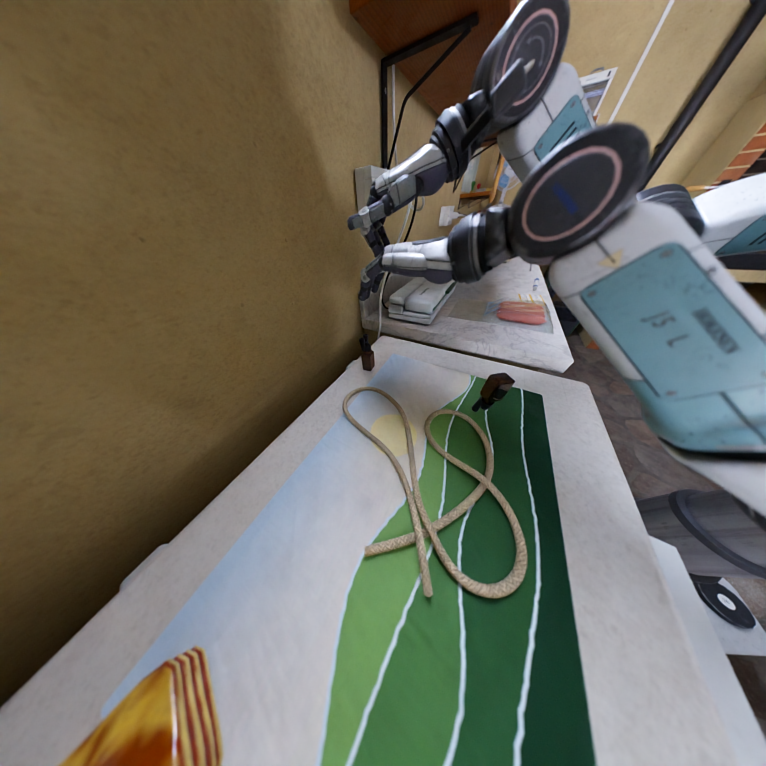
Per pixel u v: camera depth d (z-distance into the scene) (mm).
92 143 163
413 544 212
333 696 147
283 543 220
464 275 191
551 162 122
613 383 1459
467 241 170
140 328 219
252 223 282
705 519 346
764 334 100
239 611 183
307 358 475
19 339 162
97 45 152
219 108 218
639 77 1258
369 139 425
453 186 1051
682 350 117
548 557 198
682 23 1113
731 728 139
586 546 203
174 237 220
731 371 109
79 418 202
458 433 313
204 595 193
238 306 300
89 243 176
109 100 163
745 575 325
